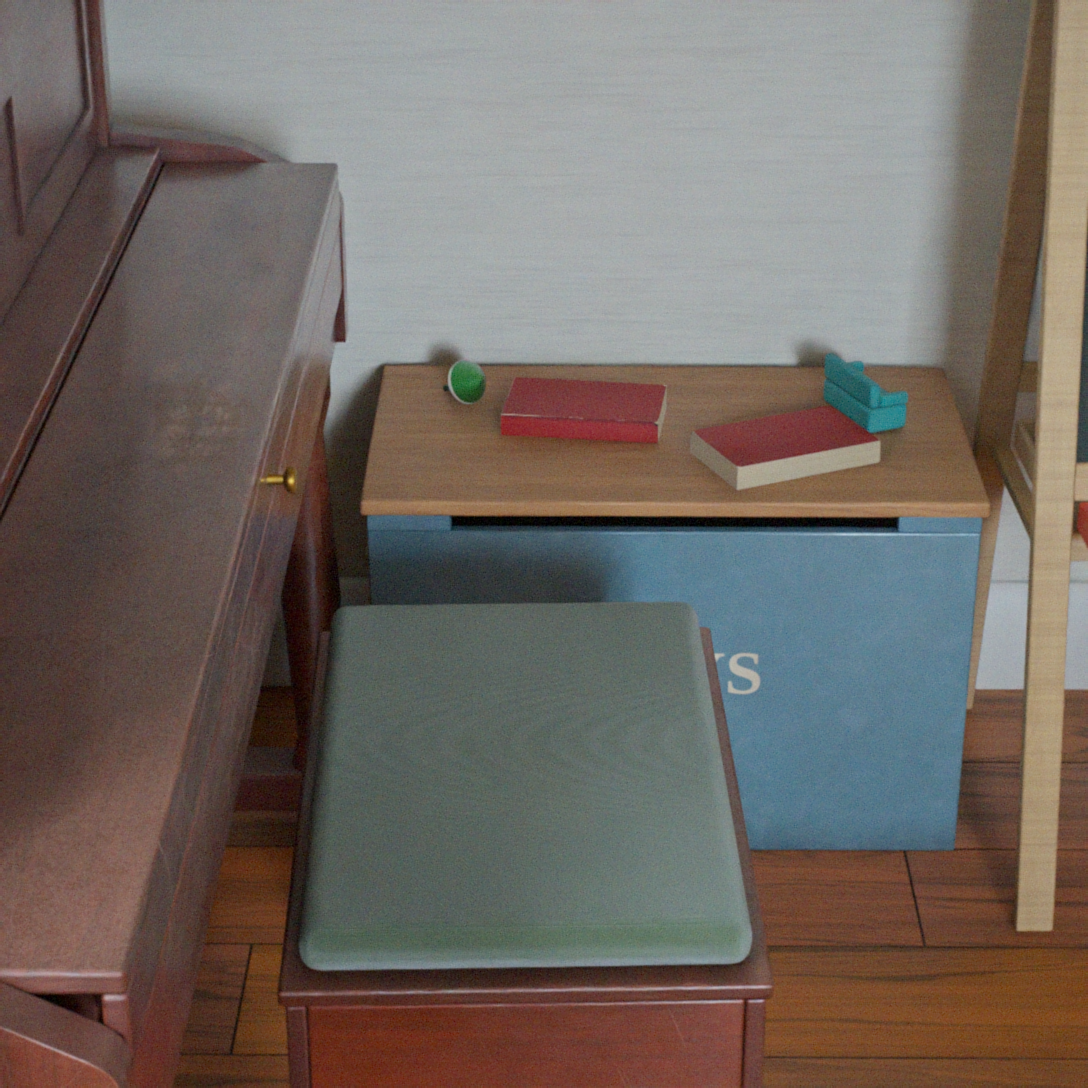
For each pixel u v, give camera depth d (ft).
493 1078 6.354
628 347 10.101
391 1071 6.335
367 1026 6.273
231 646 5.862
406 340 10.095
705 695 7.269
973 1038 8.562
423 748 6.982
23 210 7.301
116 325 7.232
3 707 5.286
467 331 10.076
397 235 9.902
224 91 9.653
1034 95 8.810
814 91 9.637
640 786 6.806
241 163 8.571
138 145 8.576
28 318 7.145
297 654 9.335
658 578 9.083
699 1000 6.271
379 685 7.296
